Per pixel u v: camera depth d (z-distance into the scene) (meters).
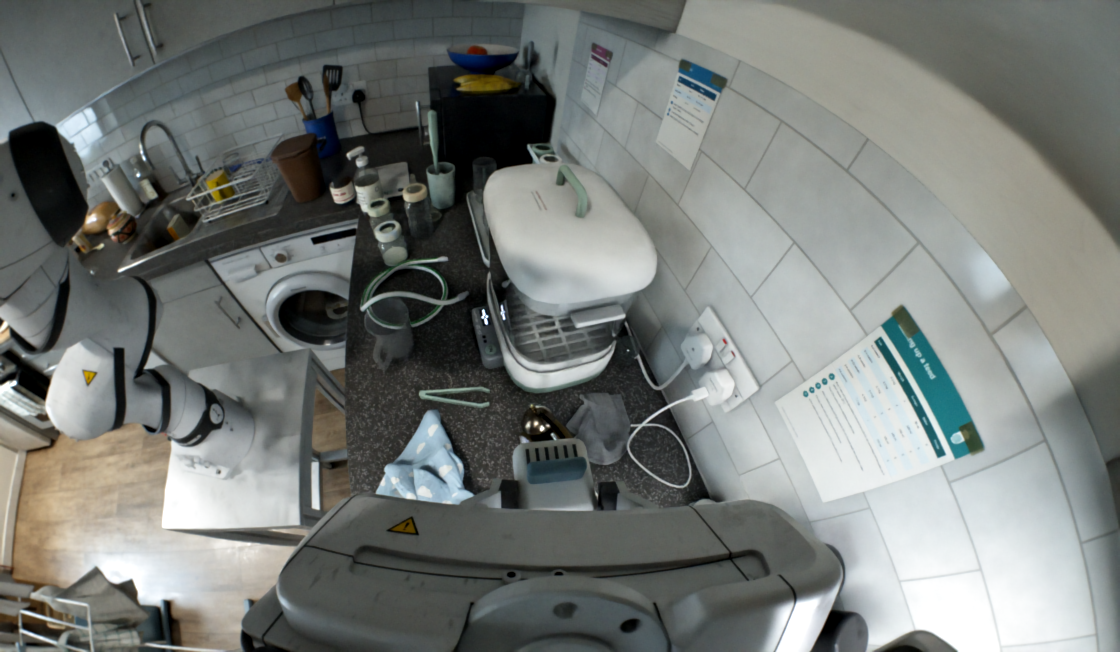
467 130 0.832
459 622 0.067
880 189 0.207
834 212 0.259
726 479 0.499
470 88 0.737
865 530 0.259
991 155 0.108
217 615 0.710
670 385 0.621
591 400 0.596
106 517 0.656
